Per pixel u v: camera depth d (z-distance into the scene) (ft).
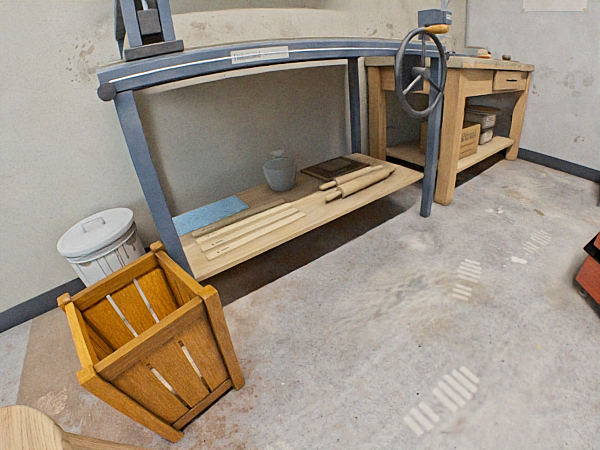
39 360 2.673
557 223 4.160
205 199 4.436
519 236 3.992
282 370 2.618
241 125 4.291
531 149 6.563
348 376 2.499
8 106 2.326
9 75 2.210
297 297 3.466
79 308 1.884
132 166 3.556
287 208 3.774
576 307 2.668
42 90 2.501
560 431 1.663
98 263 2.768
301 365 2.651
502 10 5.564
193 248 3.180
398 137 6.605
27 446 0.758
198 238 3.294
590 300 2.700
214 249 3.126
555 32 4.837
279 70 4.251
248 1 3.478
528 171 6.158
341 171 4.622
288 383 2.491
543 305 2.805
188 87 3.577
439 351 2.586
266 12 3.699
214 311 1.860
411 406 2.159
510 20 5.536
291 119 4.764
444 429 1.933
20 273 3.026
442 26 2.424
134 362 1.502
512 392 2.063
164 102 3.473
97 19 2.539
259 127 4.484
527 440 1.687
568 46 4.750
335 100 5.124
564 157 5.877
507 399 2.022
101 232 2.879
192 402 2.073
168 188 4.000
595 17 4.026
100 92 1.510
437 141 4.045
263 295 3.543
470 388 2.189
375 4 4.682
